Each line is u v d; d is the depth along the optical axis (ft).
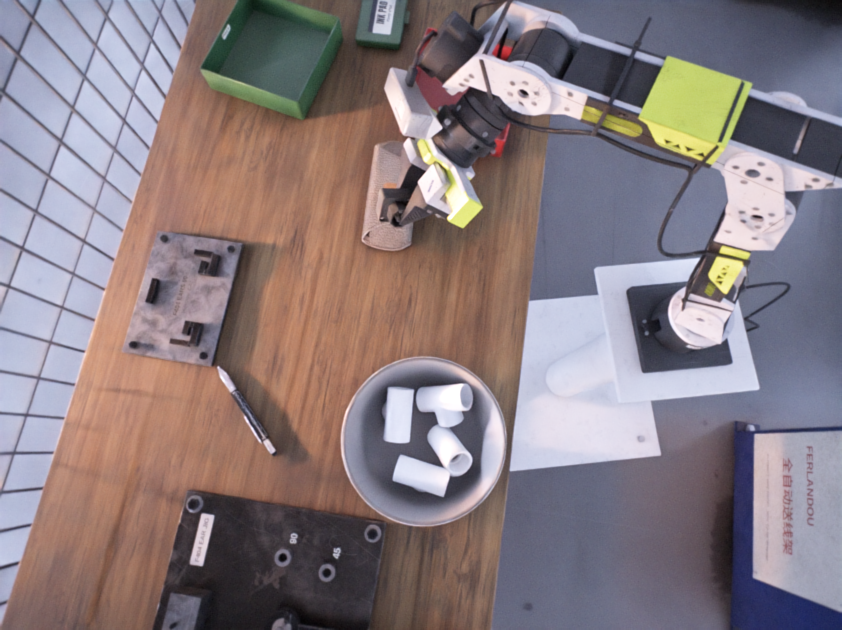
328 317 2.436
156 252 2.462
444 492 2.093
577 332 5.093
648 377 2.755
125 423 2.310
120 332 2.404
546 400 4.935
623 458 4.822
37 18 5.884
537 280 5.253
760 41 5.965
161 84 5.710
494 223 2.559
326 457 2.290
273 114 2.680
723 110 1.449
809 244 5.391
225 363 2.379
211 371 2.369
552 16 1.562
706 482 4.823
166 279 2.432
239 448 2.293
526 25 1.642
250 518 2.189
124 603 2.142
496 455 2.113
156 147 2.626
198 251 2.443
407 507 2.118
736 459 4.765
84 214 5.342
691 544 4.696
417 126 1.682
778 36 5.985
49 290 5.150
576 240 5.360
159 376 2.360
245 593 2.122
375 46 2.772
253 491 2.252
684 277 2.888
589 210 5.441
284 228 2.536
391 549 2.206
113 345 2.390
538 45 1.536
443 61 1.685
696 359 2.731
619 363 2.770
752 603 4.249
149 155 2.615
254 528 2.180
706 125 1.440
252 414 2.302
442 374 2.243
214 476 2.264
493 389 2.370
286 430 2.314
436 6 2.851
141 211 2.545
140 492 2.243
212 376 2.364
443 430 2.204
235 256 2.464
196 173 2.596
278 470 2.274
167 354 2.351
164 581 2.129
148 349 2.355
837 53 5.944
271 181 2.593
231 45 2.739
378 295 2.465
